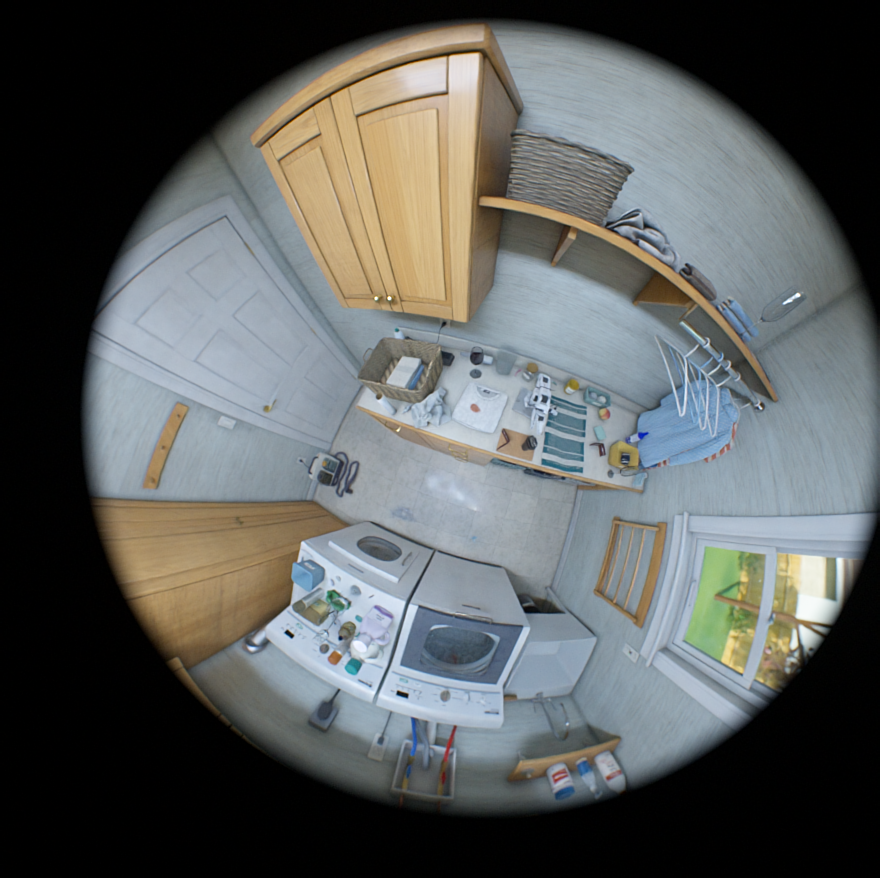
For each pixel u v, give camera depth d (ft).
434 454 5.771
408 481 5.337
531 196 0.673
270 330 2.082
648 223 0.603
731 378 1.386
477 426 3.052
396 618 1.659
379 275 1.329
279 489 3.069
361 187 0.499
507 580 3.560
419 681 1.033
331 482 4.596
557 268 1.678
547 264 1.673
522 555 4.782
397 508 4.957
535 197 0.672
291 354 2.882
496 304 2.510
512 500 5.471
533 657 2.069
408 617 1.705
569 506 5.522
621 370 2.816
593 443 3.108
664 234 0.600
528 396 3.389
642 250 0.649
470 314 1.758
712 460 1.582
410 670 1.183
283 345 2.563
